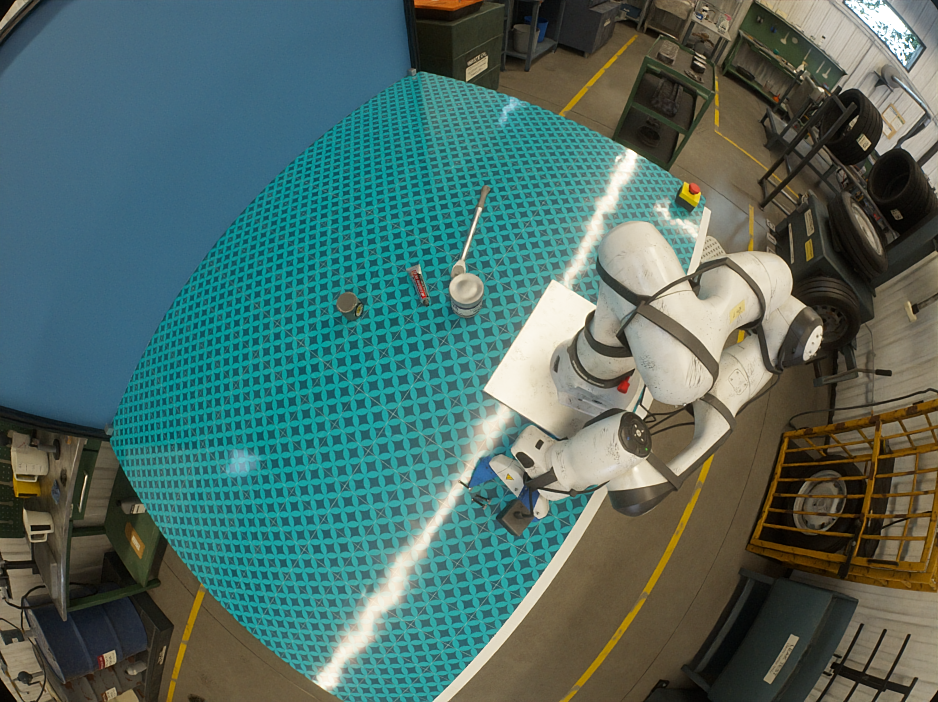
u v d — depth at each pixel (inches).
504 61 90.12
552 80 93.40
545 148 36.47
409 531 24.29
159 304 27.94
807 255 54.39
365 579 22.85
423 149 36.00
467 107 38.93
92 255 16.44
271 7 17.02
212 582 21.19
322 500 24.74
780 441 57.87
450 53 57.28
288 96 28.29
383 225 32.47
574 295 29.93
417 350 28.68
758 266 13.68
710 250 72.40
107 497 42.98
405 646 20.96
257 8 15.90
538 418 26.69
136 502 40.28
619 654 45.06
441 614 22.12
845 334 49.21
